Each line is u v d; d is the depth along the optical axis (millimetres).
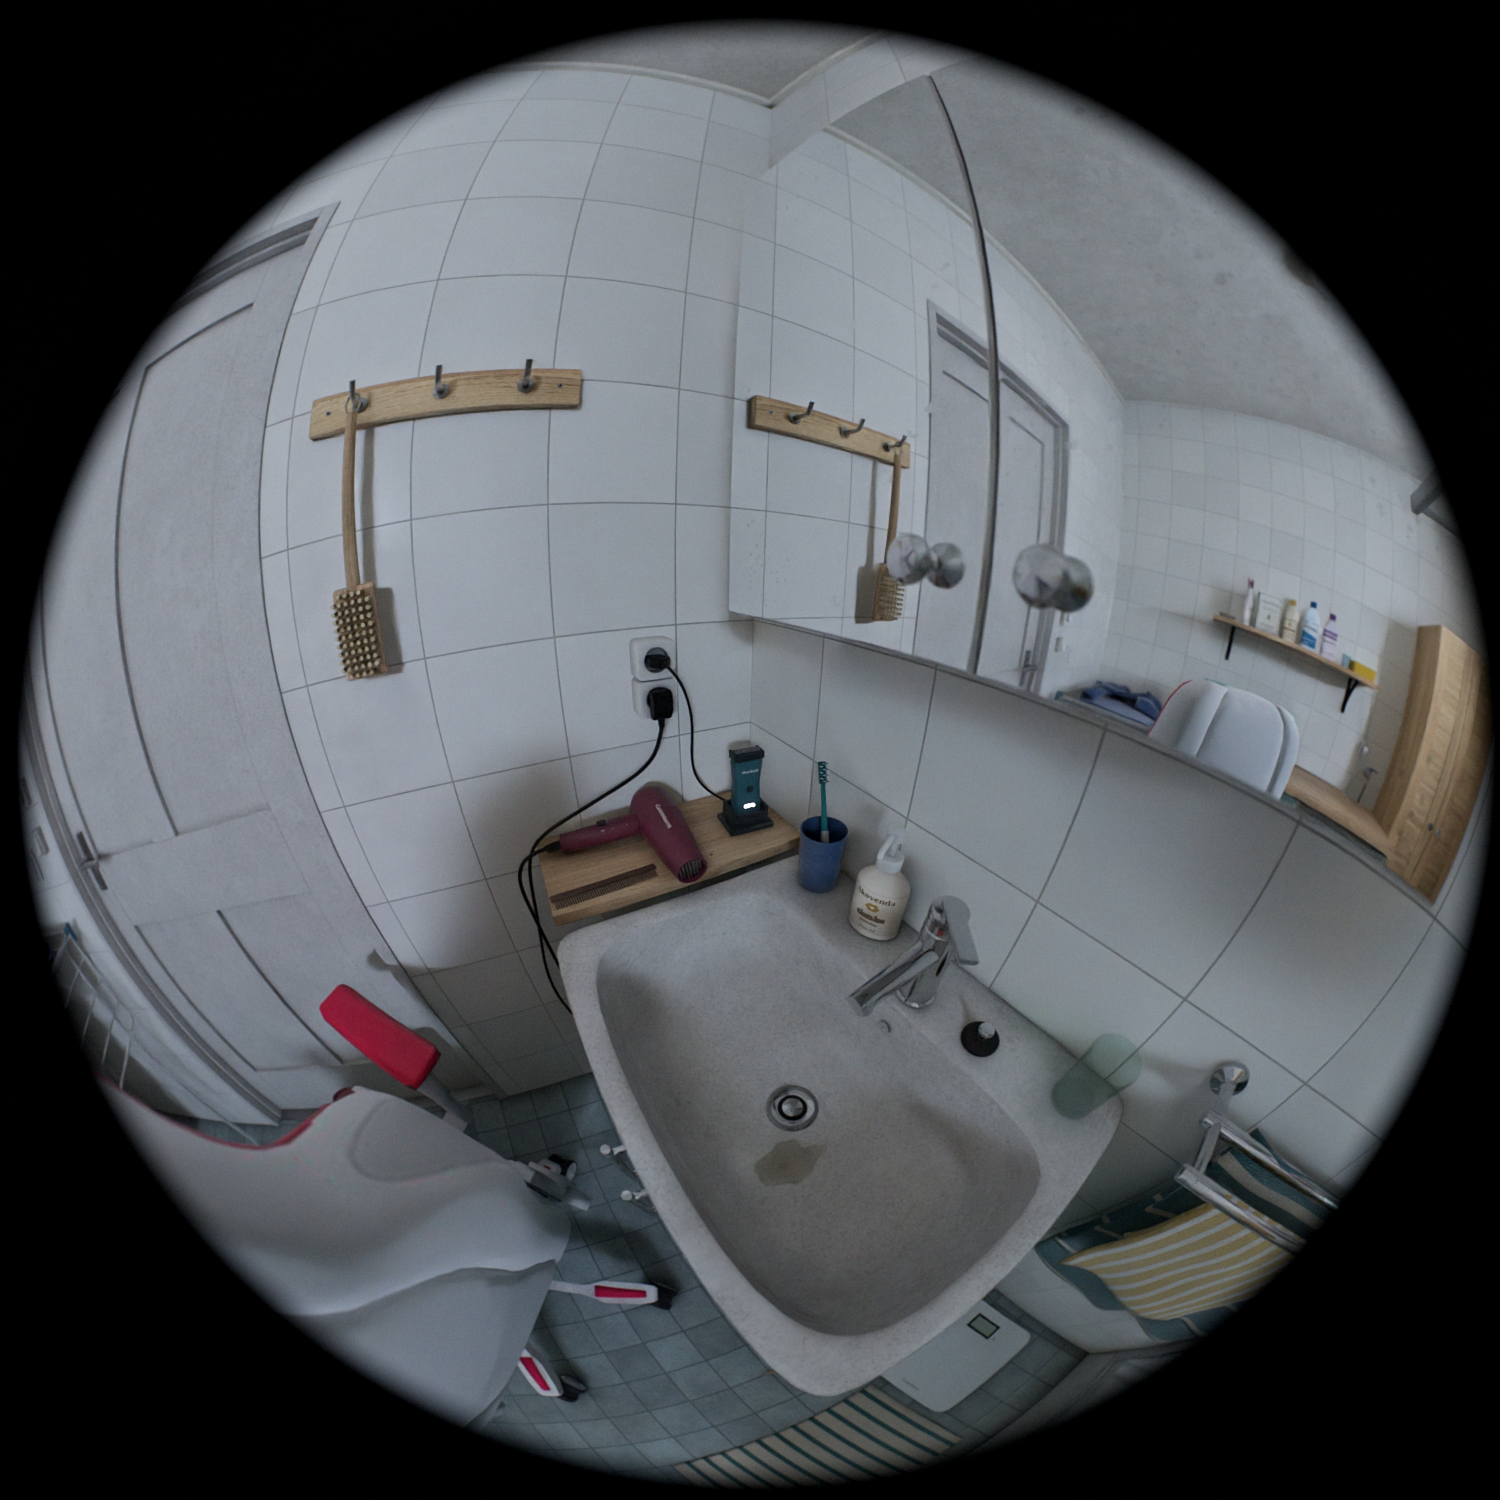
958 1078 359
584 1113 883
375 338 249
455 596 492
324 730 435
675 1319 376
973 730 432
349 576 359
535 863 710
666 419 539
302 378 209
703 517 641
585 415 478
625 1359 243
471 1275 93
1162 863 267
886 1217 284
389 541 408
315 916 536
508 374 380
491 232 234
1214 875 221
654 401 517
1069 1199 187
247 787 406
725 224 385
